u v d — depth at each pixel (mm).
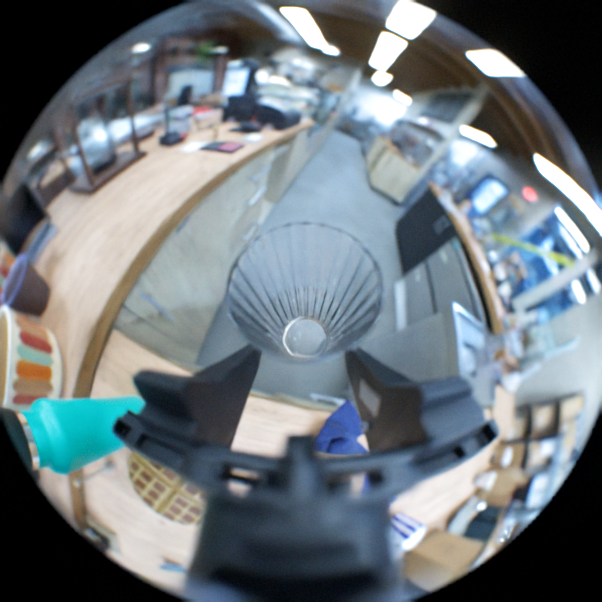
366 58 1491
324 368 1199
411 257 1742
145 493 96
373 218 2275
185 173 362
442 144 1511
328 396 1121
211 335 1063
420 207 1726
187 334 667
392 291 1740
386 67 1573
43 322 103
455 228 1145
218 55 1359
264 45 1459
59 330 125
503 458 239
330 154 3140
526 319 703
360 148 4600
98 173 239
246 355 95
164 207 298
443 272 1112
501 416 447
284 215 1719
